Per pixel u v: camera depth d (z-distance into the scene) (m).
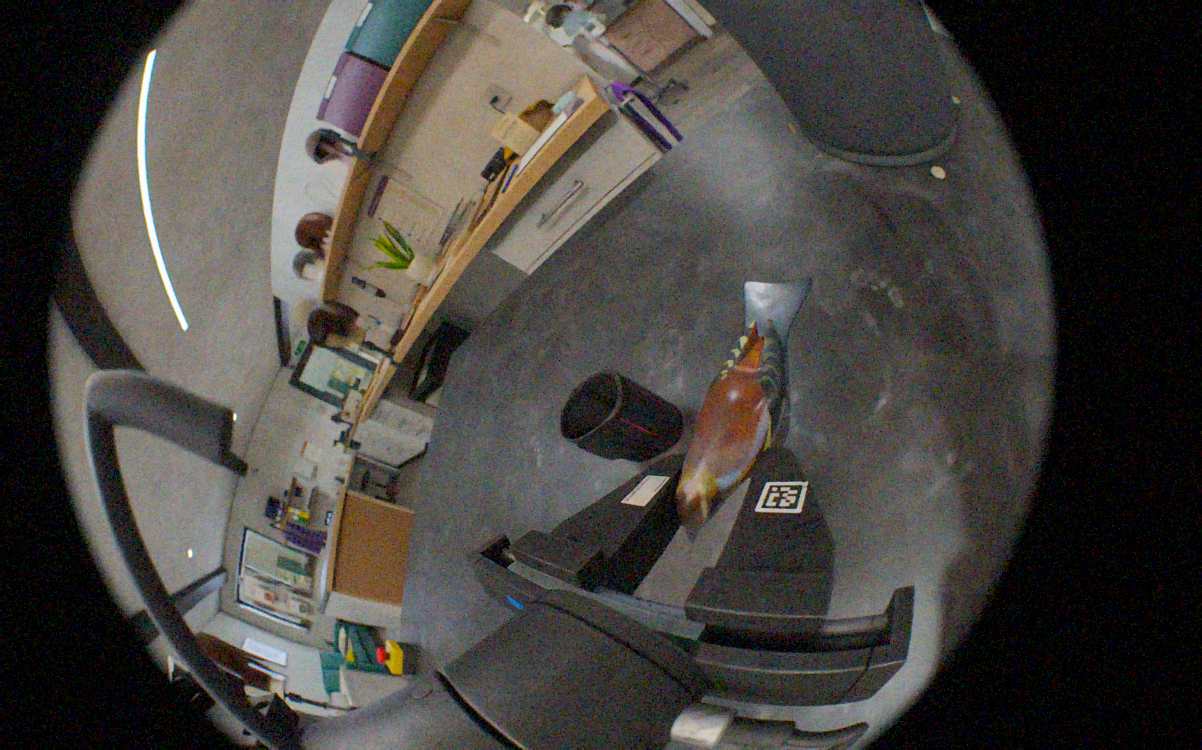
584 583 0.078
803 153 0.242
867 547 0.098
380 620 1.089
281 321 2.948
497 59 0.840
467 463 0.594
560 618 0.052
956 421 0.072
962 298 0.079
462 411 0.735
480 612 0.355
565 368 0.463
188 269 0.919
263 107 0.863
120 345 0.369
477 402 0.681
